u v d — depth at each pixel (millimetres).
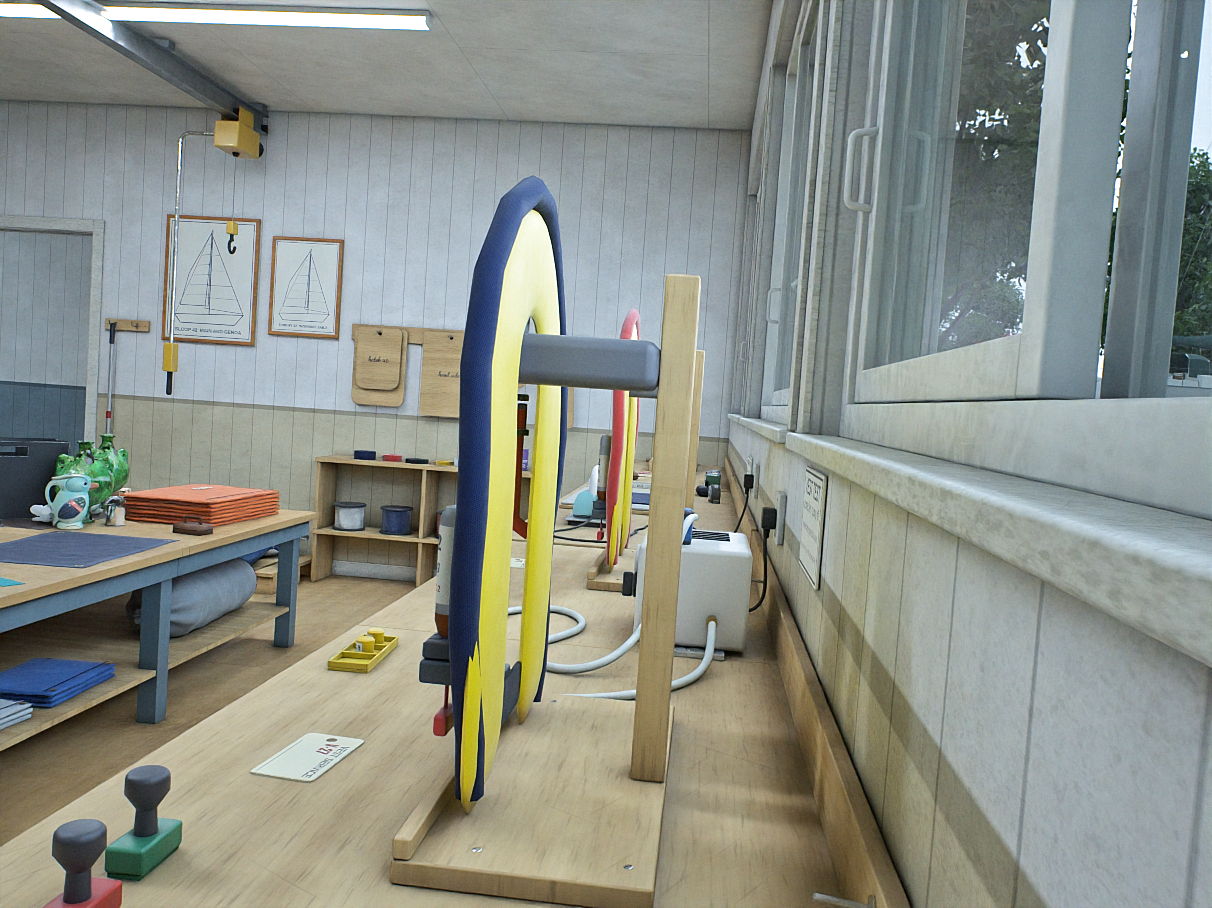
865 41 1322
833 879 740
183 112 6245
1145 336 570
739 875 736
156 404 6350
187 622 3779
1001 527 369
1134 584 254
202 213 6262
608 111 5696
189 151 6253
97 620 4005
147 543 3421
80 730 3301
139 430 6369
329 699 1078
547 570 1004
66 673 3151
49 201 6364
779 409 2494
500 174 6054
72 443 7967
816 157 1520
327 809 801
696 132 5921
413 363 6163
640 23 4341
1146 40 584
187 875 681
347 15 4398
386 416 6196
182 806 788
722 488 4280
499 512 743
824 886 728
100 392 6385
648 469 5058
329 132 6153
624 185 5979
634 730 858
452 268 6111
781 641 1326
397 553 6227
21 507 3745
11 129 6369
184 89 5284
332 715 1027
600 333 6034
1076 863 346
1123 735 317
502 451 741
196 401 6321
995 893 430
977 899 455
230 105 5747
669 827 811
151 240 6305
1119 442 432
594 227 6009
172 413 6341
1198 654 220
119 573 3019
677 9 4160
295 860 712
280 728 978
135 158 6292
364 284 6173
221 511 3935
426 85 5443
